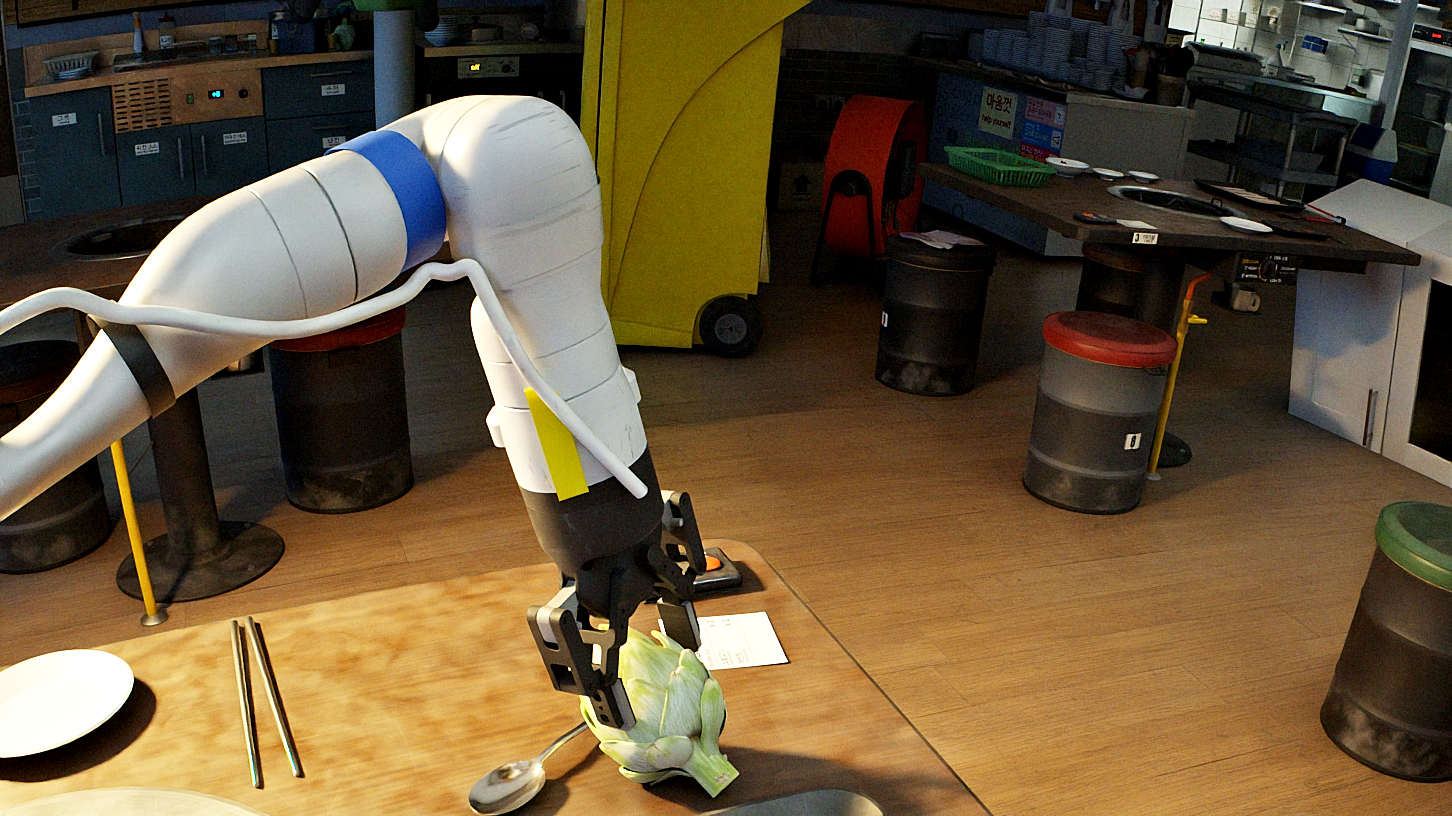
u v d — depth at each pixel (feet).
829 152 13.545
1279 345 15.597
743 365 12.018
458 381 10.963
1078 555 9.278
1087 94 16.320
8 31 12.112
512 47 14.150
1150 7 20.369
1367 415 12.076
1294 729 7.669
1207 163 23.444
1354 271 10.679
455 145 1.594
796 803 2.507
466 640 2.957
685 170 10.963
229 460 9.143
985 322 14.372
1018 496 10.054
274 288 1.484
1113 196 9.807
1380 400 11.992
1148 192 10.353
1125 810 6.749
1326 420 12.736
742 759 2.702
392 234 1.573
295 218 1.469
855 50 18.679
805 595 8.235
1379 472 11.969
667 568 2.351
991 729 7.216
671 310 11.843
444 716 2.693
